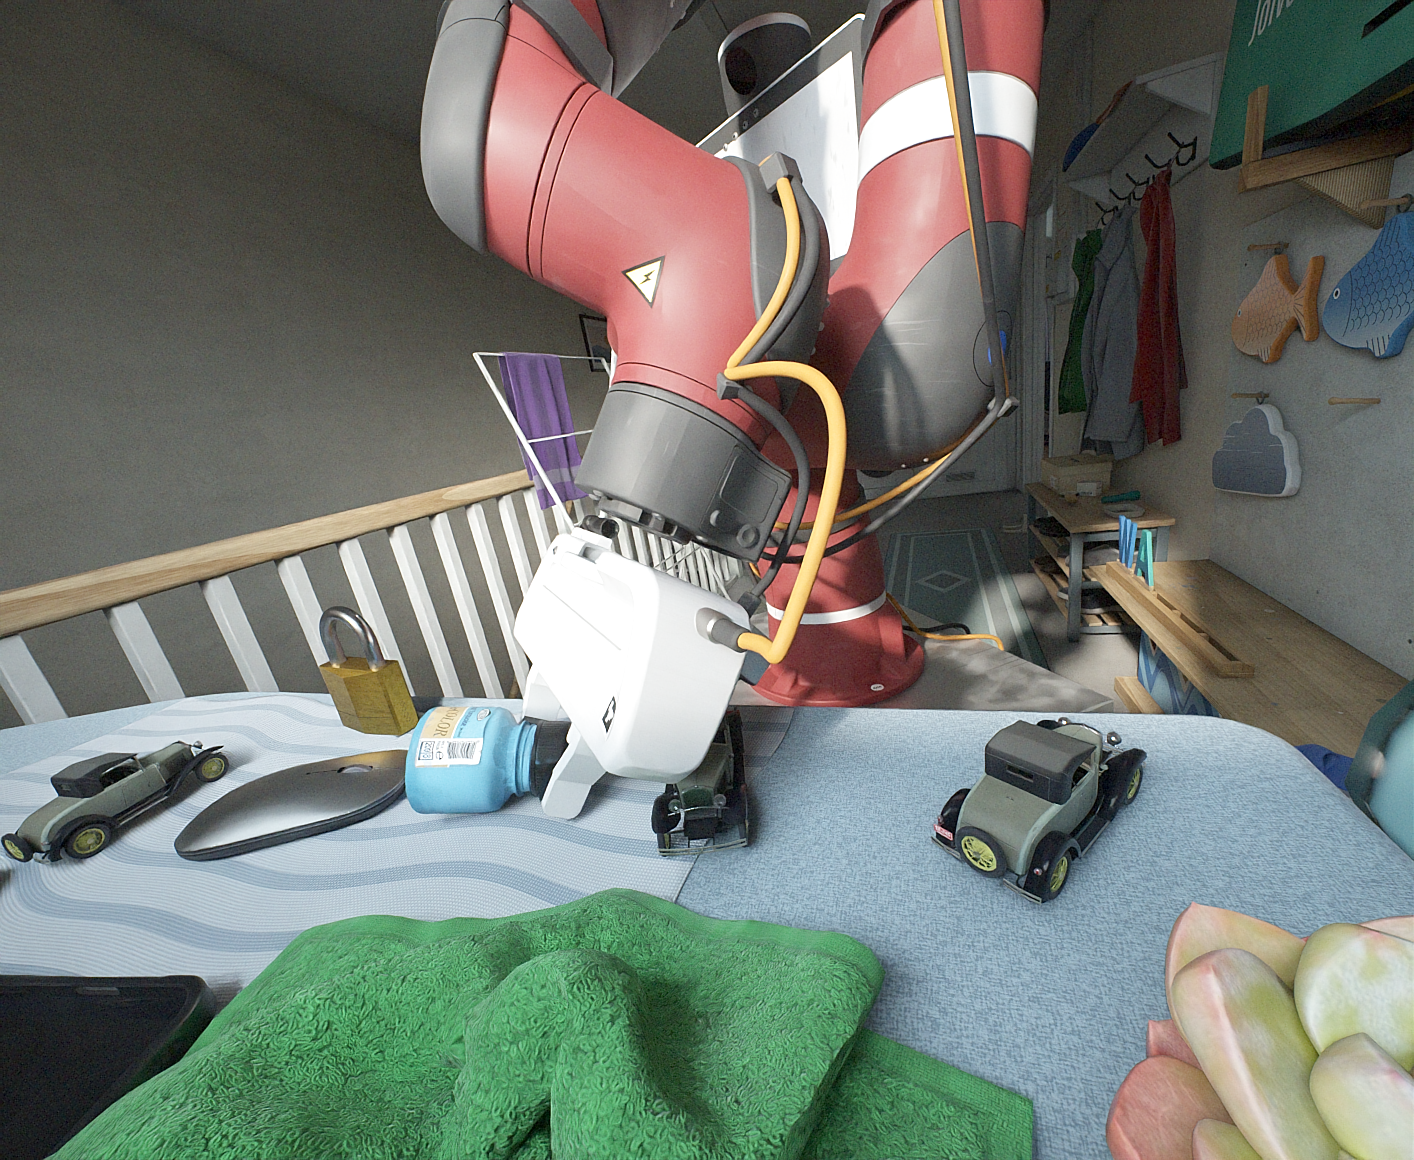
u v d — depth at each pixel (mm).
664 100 2480
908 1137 125
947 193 315
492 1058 121
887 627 597
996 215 317
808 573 165
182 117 1677
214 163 1750
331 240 2098
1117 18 2167
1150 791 219
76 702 1399
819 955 151
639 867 223
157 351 1592
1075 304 2405
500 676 2808
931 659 635
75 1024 188
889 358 337
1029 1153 120
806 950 156
